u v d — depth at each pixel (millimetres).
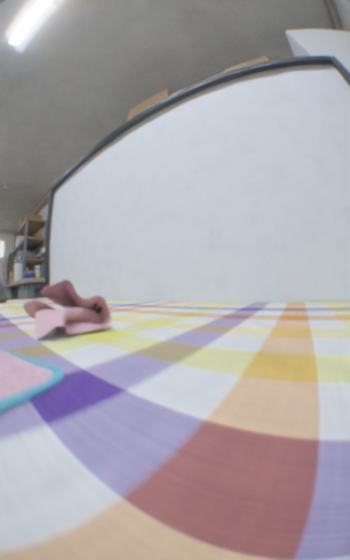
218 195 563
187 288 638
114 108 1465
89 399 84
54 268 1238
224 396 87
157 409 79
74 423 63
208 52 831
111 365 130
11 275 2008
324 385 78
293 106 390
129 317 352
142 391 95
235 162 525
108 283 869
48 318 196
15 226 4285
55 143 1792
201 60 926
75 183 1079
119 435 60
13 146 1538
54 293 238
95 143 2000
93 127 1696
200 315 347
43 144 1733
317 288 425
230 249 552
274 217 476
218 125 541
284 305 409
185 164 623
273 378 98
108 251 865
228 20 467
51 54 580
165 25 554
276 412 67
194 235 615
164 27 574
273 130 443
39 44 418
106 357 146
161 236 694
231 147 526
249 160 500
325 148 365
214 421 68
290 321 241
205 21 505
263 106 443
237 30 554
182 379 109
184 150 622
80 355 148
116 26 503
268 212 484
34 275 2115
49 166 2241
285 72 363
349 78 214
